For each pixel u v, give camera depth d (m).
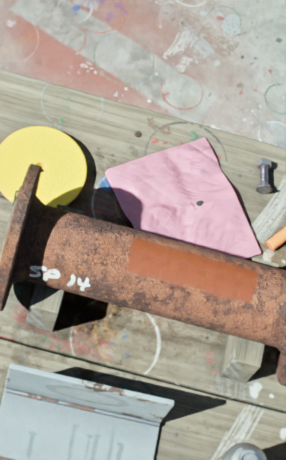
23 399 1.718
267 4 3.020
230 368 1.747
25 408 1.713
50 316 1.712
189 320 1.683
